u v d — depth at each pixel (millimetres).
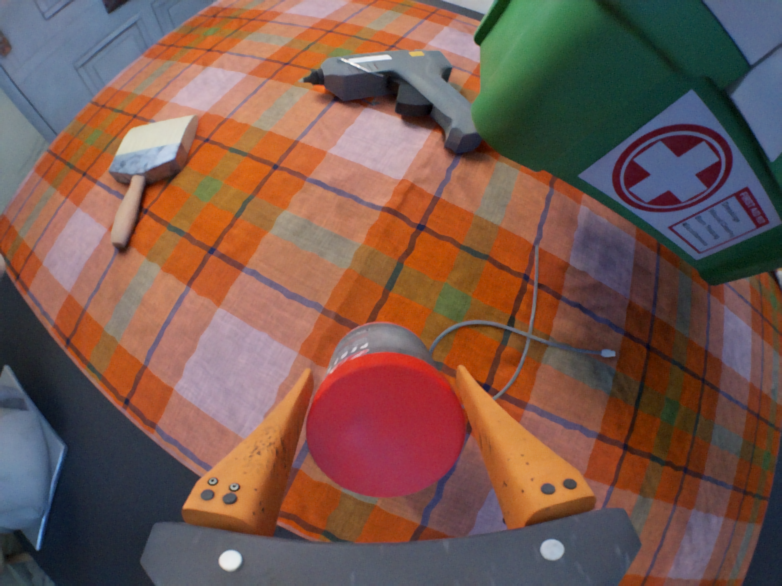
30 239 327
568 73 134
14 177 448
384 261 363
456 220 392
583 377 342
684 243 254
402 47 511
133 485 254
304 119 427
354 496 284
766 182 149
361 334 206
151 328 314
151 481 260
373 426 145
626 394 339
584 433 321
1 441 174
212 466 277
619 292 384
